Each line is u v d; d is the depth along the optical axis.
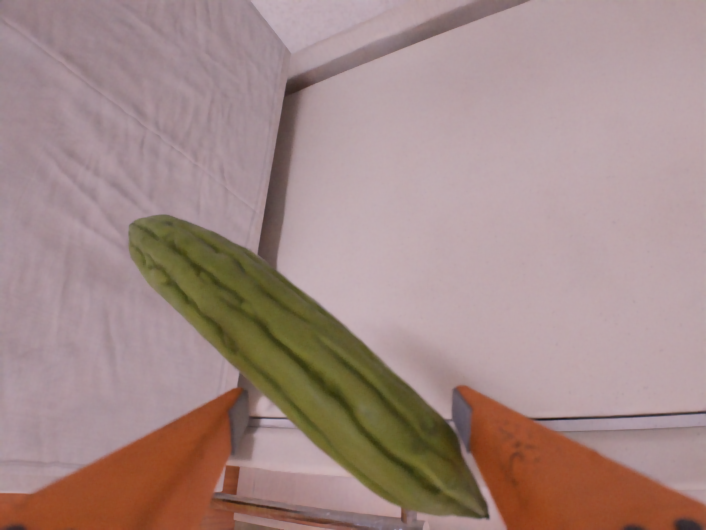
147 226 0.178
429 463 0.107
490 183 0.506
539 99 0.518
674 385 0.336
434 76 0.626
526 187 0.480
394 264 0.527
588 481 0.074
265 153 0.637
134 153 0.429
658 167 0.413
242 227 0.564
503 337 0.427
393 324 0.495
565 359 0.389
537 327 0.414
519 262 0.450
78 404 0.338
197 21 0.545
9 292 0.306
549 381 0.388
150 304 0.419
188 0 0.534
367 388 0.117
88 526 0.063
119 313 0.387
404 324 0.488
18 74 0.332
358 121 0.668
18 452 0.290
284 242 0.639
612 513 0.064
